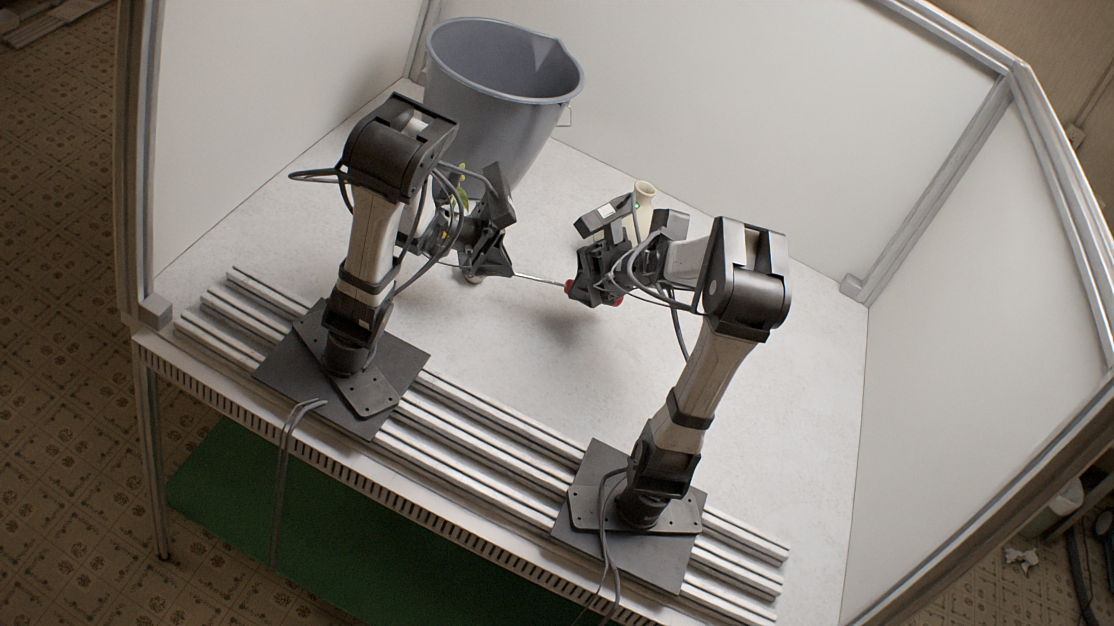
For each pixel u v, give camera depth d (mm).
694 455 1084
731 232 991
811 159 1731
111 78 2831
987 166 1471
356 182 951
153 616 1587
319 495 1712
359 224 1000
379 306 1106
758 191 1816
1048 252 1081
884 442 1386
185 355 1154
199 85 1098
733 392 1489
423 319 1367
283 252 1367
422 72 1867
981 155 1528
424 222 1141
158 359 1150
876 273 1786
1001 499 852
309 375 1162
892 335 1604
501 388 1317
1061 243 1050
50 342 1963
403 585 1630
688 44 1676
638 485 1111
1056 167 1093
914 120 1603
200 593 1670
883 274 1792
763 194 1816
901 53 1535
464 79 1414
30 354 1912
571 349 1432
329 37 1426
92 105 2686
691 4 1624
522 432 1235
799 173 1759
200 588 1678
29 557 1551
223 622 1643
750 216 1857
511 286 1496
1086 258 897
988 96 1503
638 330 1524
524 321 1443
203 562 1725
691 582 1131
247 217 1397
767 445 1420
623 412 1366
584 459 1222
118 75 898
